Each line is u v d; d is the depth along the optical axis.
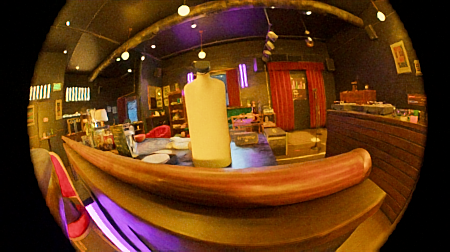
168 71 4.789
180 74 4.724
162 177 0.121
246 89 4.346
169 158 0.364
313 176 0.092
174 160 0.364
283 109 4.046
